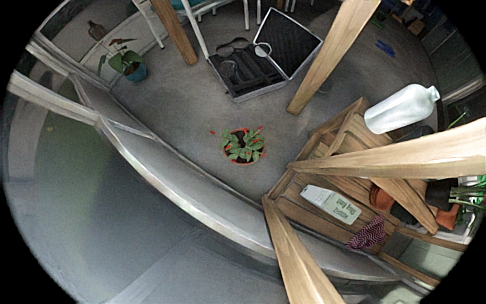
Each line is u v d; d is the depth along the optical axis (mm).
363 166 168
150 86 808
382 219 494
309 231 593
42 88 91
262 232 379
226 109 755
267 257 250
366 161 167
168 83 804
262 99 760
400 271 275
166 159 531
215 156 712
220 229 267
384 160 131
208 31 897
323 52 293
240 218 408
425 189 248
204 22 933
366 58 826
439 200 166
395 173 119
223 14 955
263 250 255
